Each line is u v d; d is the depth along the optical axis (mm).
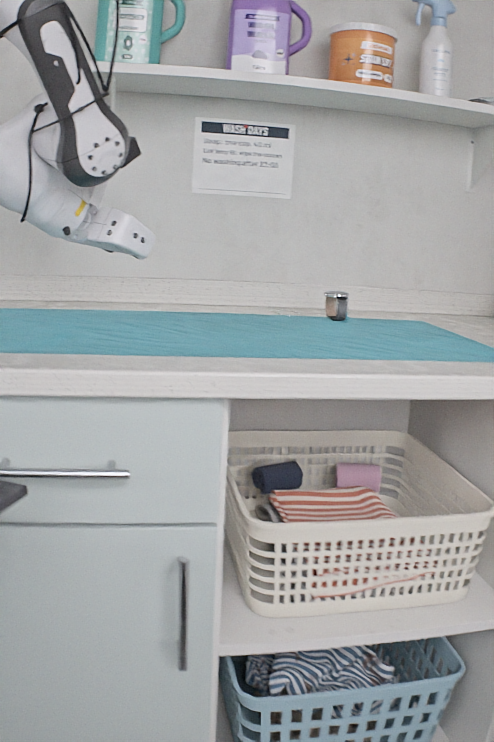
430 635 990
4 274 1270
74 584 833
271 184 1336
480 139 1362
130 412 797
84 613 845
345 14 1284
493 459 1131
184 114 1274
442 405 1331
